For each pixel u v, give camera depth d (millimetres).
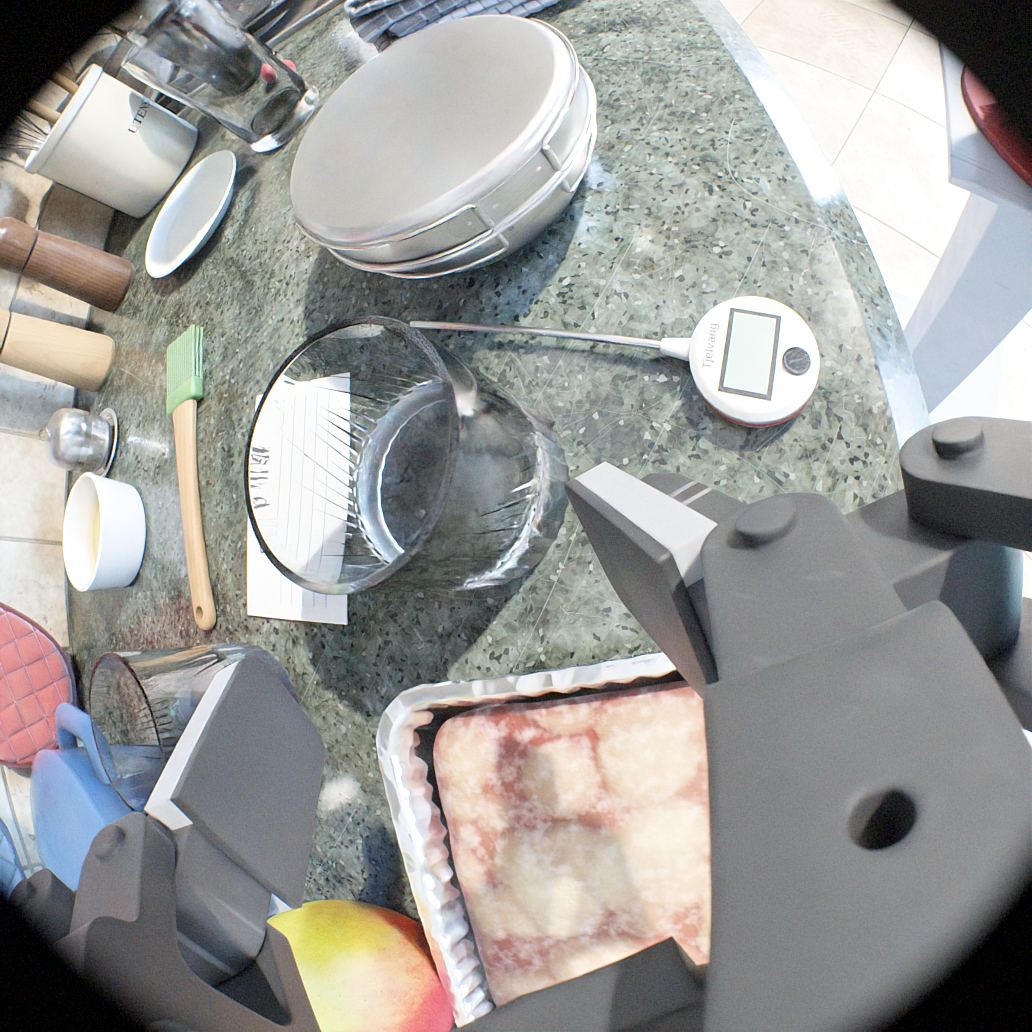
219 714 64
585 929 174
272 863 55
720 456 204
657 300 219
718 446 205
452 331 257
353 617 265
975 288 422
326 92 333
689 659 56
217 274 349
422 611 250
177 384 335
